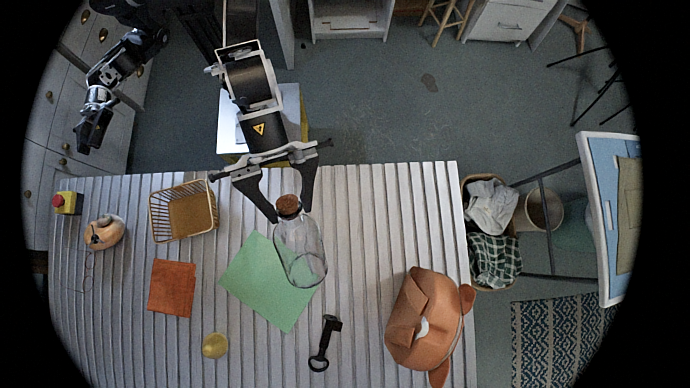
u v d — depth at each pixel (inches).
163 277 27.88
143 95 65.82
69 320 27.18
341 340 26.48
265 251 28.12
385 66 68.89
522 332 54.40
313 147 15.18
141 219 29.46
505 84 67.42
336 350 26.28
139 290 27.76
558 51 69.87
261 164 14.69
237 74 12.43
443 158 63.30
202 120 66.58
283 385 26.01
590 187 32.41
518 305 55.66
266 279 27.51
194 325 26.95
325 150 64.25
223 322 27.00
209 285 27.83
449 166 30.14
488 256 46.37
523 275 51.26
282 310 26.84
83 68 47.60
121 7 19.79
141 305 27.42
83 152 20.77
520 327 54.61
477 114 65.62
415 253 28.64
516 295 56.24
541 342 53.70
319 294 27.49
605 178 31.73
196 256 28.50
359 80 68.11
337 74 68.60
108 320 27.02
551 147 63.49
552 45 70.32
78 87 45.64
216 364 26.50
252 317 27.09
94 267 28.62
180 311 27.08
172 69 70.21
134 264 28.72
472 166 62.76
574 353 52.60
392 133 64.86
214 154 64.55
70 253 28.68
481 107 66.02
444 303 18.43
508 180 61.88
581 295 55.49
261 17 73.22
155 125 66.64
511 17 59.03
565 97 66.54
